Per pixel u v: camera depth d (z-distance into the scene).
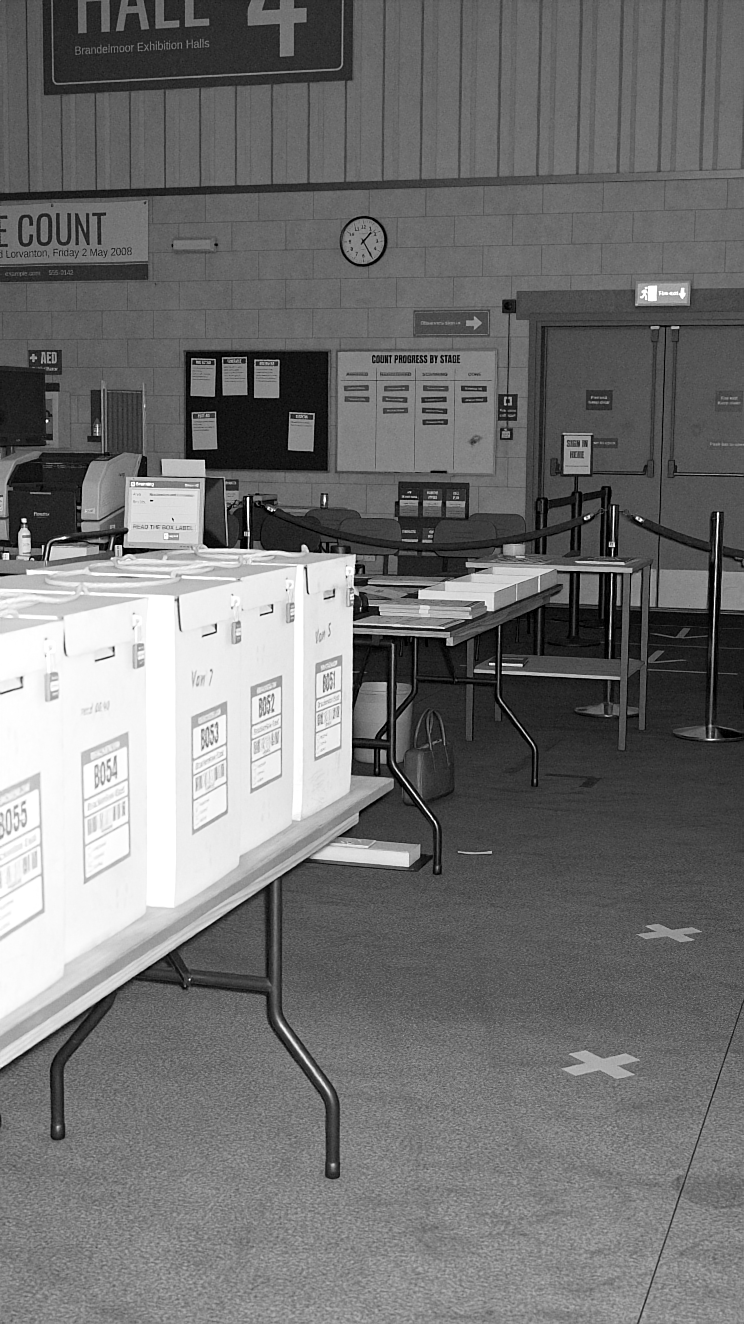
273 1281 2.858
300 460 14.013
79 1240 2.994
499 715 8.284
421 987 4.358
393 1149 3.383
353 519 11.058
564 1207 3.139
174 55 13.906
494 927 4.885
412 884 5.334
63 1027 4.046
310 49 13.576
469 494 13.654
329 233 13.730
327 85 13.632
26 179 14.474
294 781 2.911
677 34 12.804
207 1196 3.170
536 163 13.228
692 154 12.890
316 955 4.612
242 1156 3.344
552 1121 3.527
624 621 7.500
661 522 13.400
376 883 5.341
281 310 13.922
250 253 13.940
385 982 4.395
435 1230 3.045
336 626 3.030
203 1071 3.780
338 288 13.763
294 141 13.764
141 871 2.333
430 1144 3.408
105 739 2.207
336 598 3.023
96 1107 3.576
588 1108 3.596
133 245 14.203
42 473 8.208
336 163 13.686
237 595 2.541
